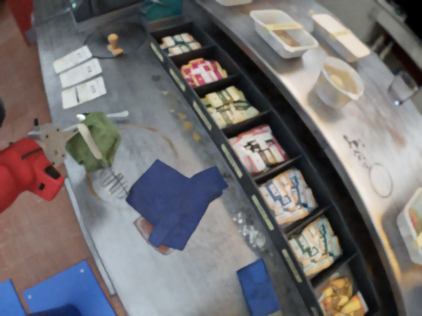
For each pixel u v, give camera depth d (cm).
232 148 55.6
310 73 54.6
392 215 43.4
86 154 60.1
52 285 131.3
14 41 203.6
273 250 55.8
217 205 58.7
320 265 51.8
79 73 70.5
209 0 63.7
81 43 75.6
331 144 48.1
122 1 74.5
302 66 55.2
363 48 54.4
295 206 55.6
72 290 131.4
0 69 188.5
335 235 55.9
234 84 67.1
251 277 51.6
